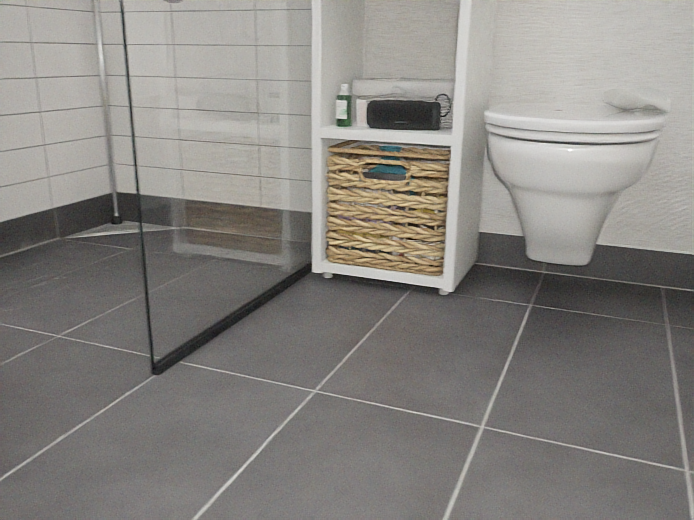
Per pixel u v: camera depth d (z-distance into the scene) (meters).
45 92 2.052
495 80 1.789
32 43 1.986
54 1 2.041
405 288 1.734
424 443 1.047
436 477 0.963
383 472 0.973
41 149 2.065
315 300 1.644
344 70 1.760
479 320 1.531
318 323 1.505
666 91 1.642
